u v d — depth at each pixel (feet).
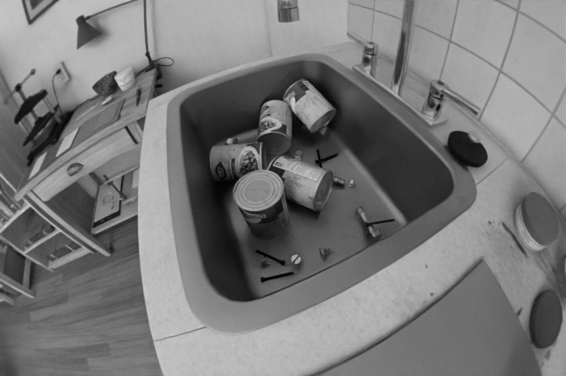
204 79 1.513
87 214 3.932
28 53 1.465
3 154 1.493
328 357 0.507
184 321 0.579
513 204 0.714
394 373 0.441
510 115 0.812
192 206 0.858
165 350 0.515
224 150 1.414
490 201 0.741
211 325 0.569
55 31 1.641
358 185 1.482
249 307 0.602
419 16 1.062
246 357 0.517
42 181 1.926
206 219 0.988
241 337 0.553
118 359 2.431
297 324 0.572
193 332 0.559
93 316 2.867
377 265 0.650
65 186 2.290
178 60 3.396
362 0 1.420
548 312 0.382
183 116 1.337
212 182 1.511
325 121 1.703
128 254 3.733
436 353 0.451
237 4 3.082
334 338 0.539
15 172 1.805
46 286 3.069
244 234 1.328
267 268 1.196
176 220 0.796
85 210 3.895
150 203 0.861
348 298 0.606
